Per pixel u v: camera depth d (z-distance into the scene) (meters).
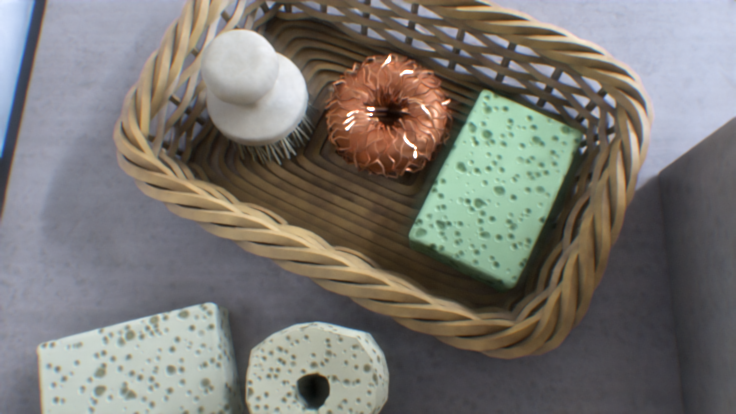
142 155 0.309
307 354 0.252
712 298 0.287
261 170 0.359
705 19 0.380
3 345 0.342
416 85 0.330
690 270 0.310
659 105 0.365
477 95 0.369
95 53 0.394
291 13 0.384
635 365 0.323
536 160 0.321
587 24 0.383
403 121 0.336
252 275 0.347
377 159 0.325
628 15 0.384
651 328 0.328
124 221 0.360
